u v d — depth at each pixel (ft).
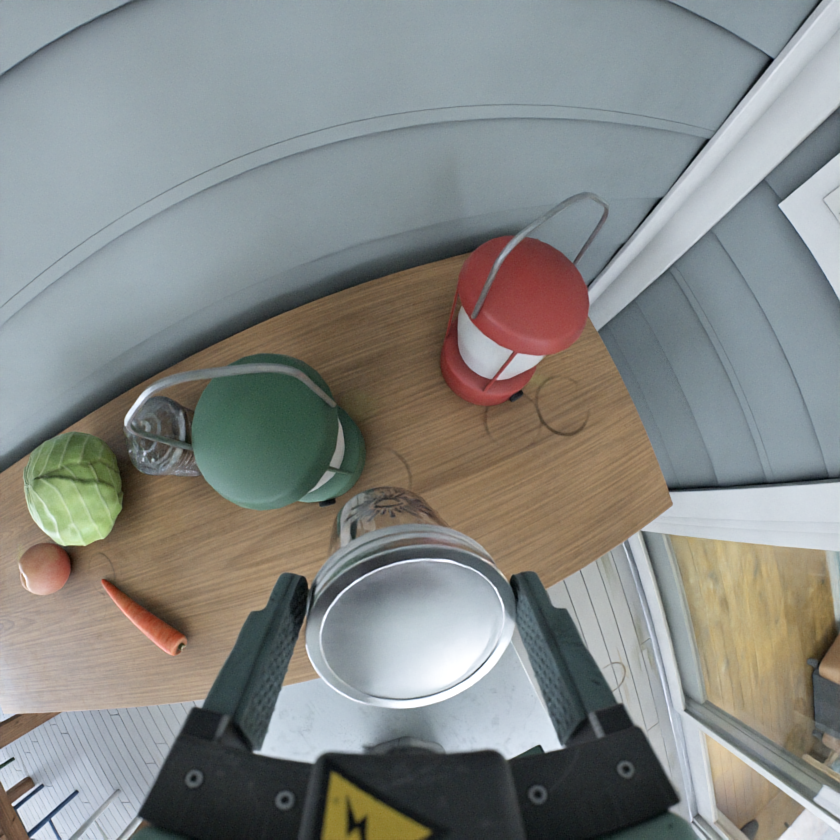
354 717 1.398
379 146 0.824
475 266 0.713
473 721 1.420
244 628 0.293
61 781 2.068
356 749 1.340
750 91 0.665
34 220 0.429
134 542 1.031
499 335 0.711
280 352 1.245
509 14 0.463
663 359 2.392
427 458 1.182
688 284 1.829
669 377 2.390
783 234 1.026
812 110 0.555
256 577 1.049
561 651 0.275
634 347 2.676
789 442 1.388
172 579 1.014
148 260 0.798
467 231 1.420
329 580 0.343
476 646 0.385
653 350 2.468
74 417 1.230
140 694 0.862
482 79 0.651
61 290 0.663
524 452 1.204
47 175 0.374
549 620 0.320
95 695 0.819
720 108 0.792
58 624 0.880
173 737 2.749
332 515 1.120
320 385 0.652
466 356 0.995
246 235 0.934
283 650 0.304
